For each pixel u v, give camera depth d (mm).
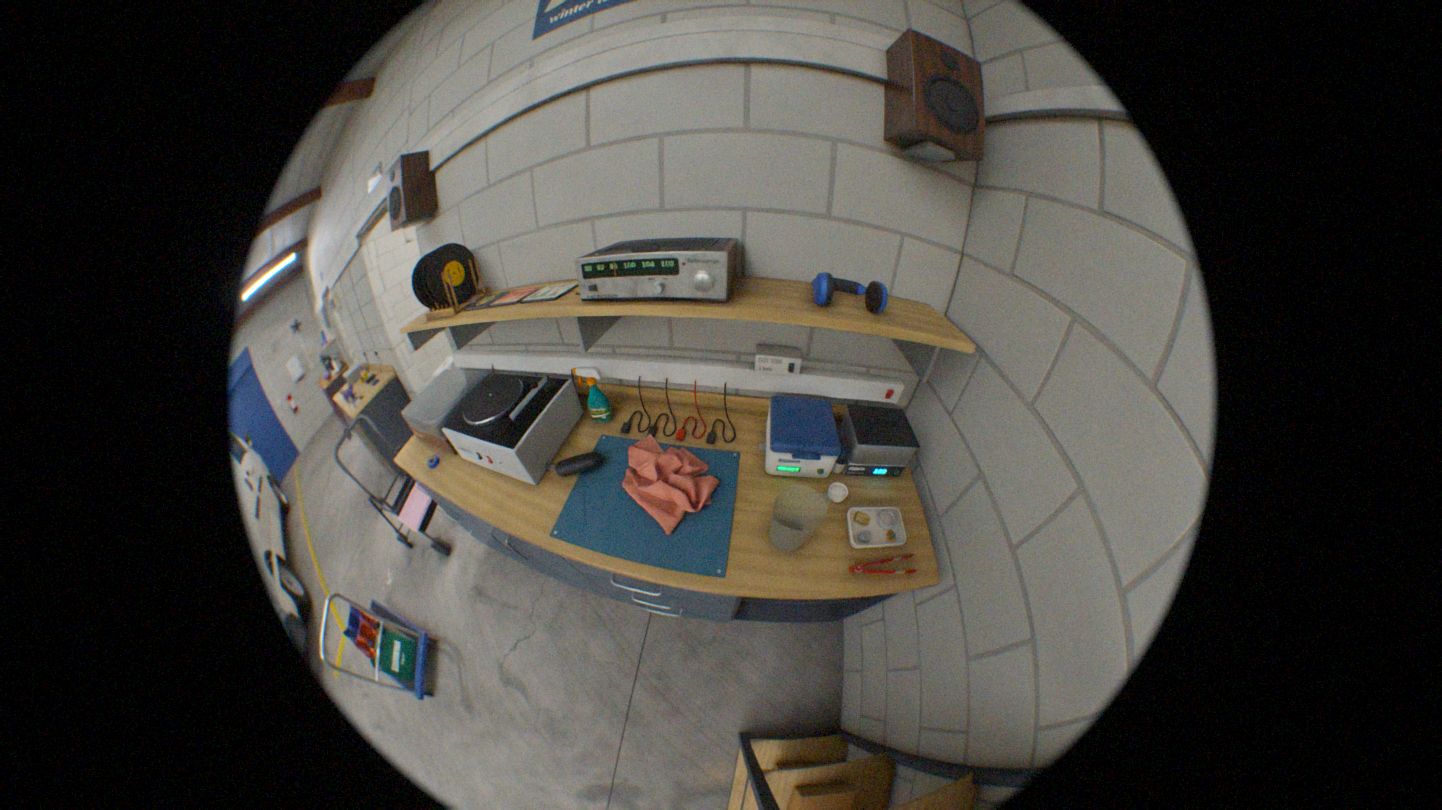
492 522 615
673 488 713
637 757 490
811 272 723
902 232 598
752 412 1034
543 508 683
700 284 521
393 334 1143
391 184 338
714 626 1109
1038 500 299
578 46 293
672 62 357
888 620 721
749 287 664
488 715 418
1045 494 284
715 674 903
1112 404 143
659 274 533
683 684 854
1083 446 206
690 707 755
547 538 612
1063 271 232
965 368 616
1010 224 353
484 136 451
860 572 553
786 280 734
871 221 600
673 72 393
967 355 607
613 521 676
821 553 615
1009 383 438
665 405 1058
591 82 384
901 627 629
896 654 580
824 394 912
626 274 539
